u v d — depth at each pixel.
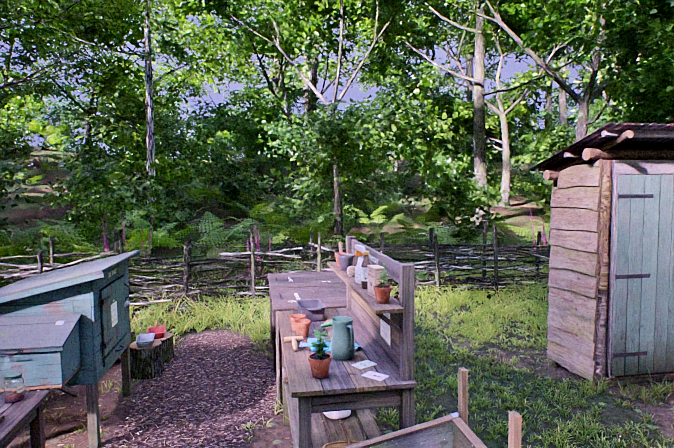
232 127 17.645
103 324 3.470
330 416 3.062
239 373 4.742
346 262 3.313
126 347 4.123
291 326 3.292
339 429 2.951
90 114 24.069
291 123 19.513
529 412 3.864
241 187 17.593
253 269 7.050
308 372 2.463
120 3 12.931
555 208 4.772
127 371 4.238
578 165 4.423
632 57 10.107
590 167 4.262
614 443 3.391
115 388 4.290
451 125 22.259
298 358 2.669
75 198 10.409
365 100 9.827
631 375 4.351
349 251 3.668
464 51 33.946
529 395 4.177
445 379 4.544
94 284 3.344
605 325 4.255
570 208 4.547
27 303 3.246
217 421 3.767
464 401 2.038
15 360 2.952
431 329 6.039
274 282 5.047
